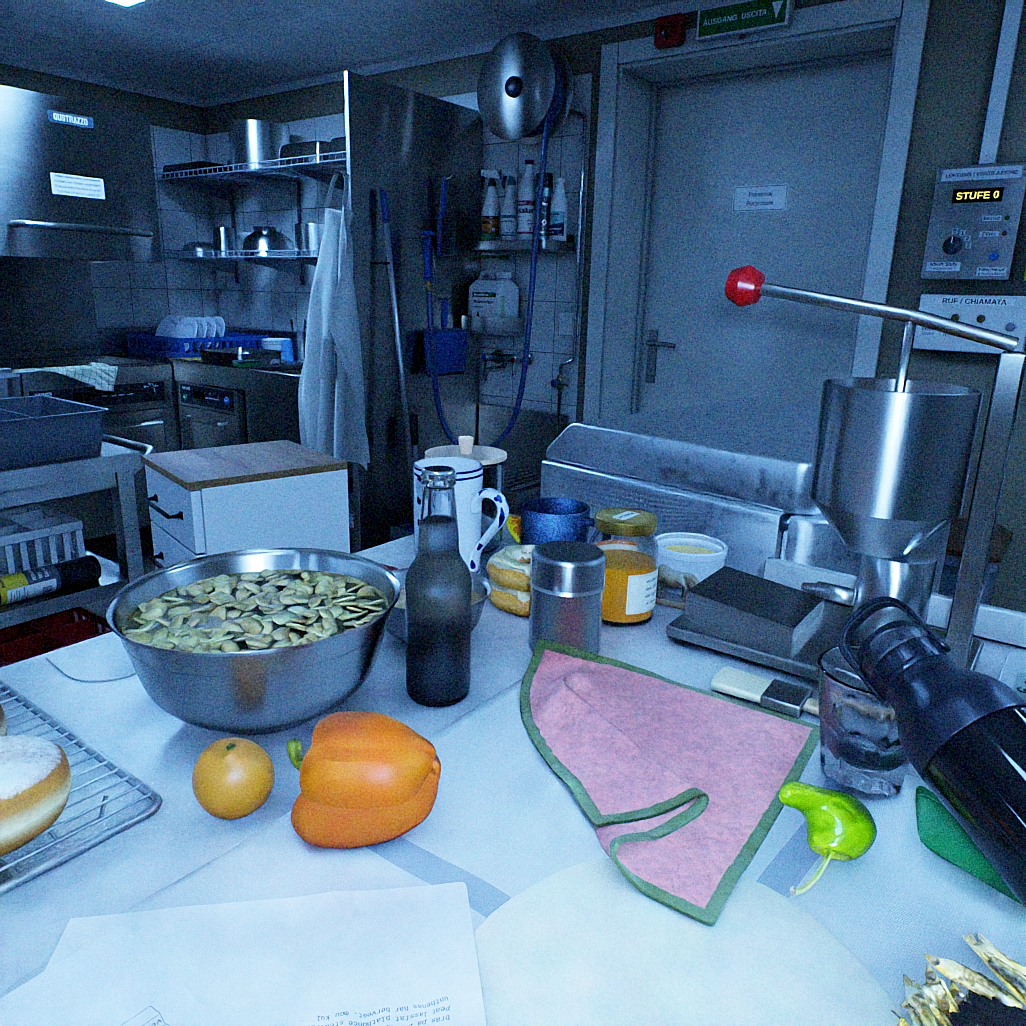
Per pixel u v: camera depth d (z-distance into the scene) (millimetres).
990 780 411
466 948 409
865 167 2577
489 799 535
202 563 693
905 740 460
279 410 3139
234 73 3637
